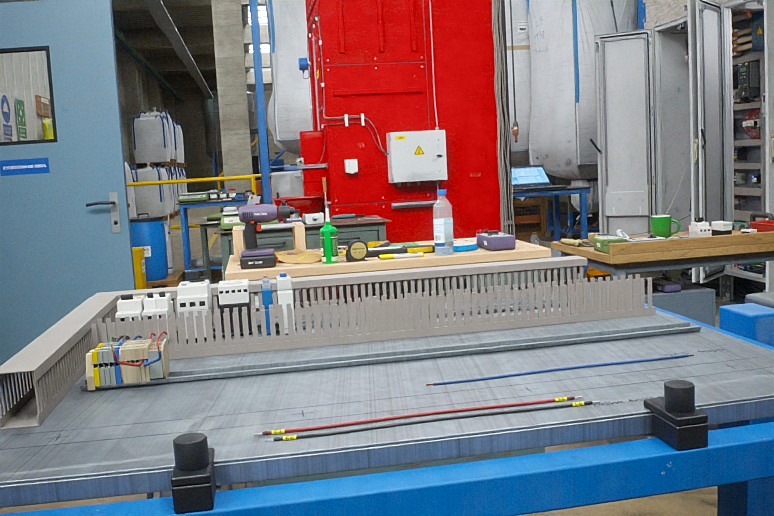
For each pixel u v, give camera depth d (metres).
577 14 7.994
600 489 0.677
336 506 0.637
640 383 0.821
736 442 0.699
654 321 1.117
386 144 4.724
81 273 3.781
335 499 0.637
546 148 8.555
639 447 0.703
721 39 5.509
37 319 3.788
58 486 0.644
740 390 0.775
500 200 4.861
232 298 1.163
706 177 5.413
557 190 6.819
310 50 5.240
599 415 0.729
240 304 1.166
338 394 0.846
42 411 0.797
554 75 8.269
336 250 2.526
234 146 10.616
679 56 6.591
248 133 10.629
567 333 1.074
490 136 4.830
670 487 0.690
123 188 3.751
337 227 4.147
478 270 1.360
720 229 2.792
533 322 1.129
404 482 0.657
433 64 4.712
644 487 0.685
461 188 4.834
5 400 0.796
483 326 1.116
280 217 2.504
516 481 0.663
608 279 1.183
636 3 8.265
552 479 0.668
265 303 1.171
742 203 6.125
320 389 0.869
